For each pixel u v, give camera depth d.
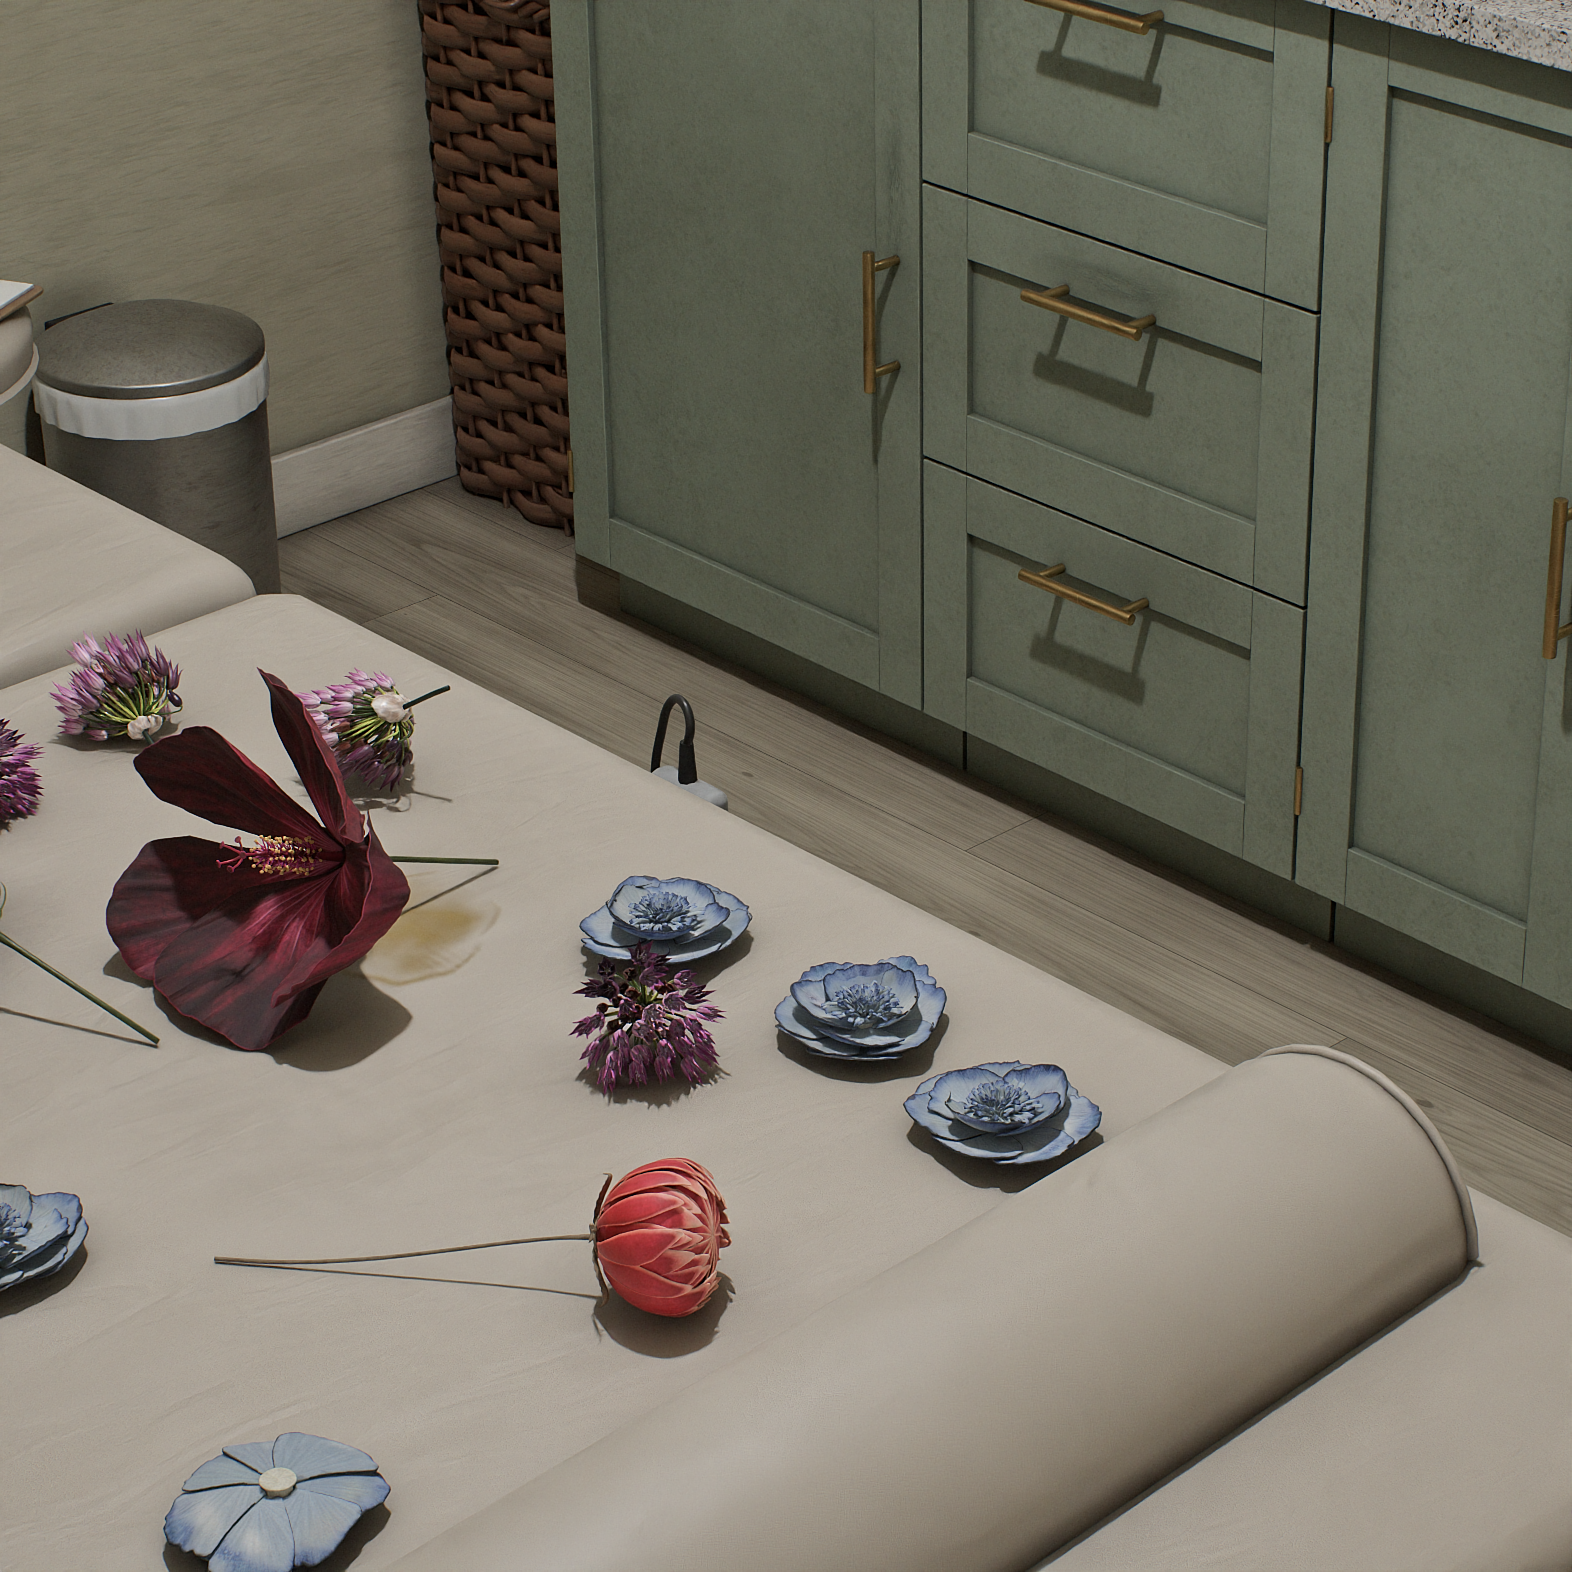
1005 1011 2.092
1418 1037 3.363
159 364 3.854
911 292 3.545
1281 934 3.518
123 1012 2.108
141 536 2.643
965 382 3.532
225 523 3.935
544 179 4.093
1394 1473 1.745
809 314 3.671
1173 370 3.346
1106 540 3.464
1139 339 3.305
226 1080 2.046
